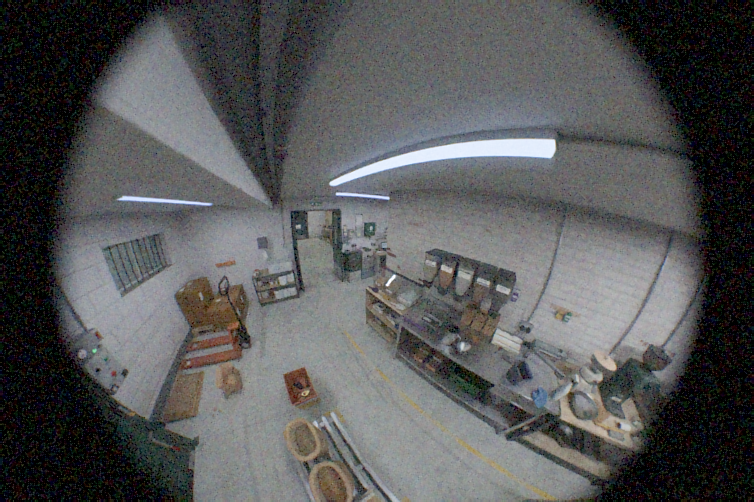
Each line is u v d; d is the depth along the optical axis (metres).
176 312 0.776
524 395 0.386
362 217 4.033
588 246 0.376
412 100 0.225
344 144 0.507
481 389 0.793
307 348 1.710
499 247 1.057
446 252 1.444
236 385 0.723
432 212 1.612
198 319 1.116
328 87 0.177
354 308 2.836
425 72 0.134
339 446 0.513
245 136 0.170
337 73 0.142
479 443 0.431
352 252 3.941
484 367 0.734
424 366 1.336
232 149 0.166
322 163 0.746
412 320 1.379
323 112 0.269
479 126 0.258
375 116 0.308
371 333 2.196
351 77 0.157
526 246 0.841
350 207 3.718
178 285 0.958
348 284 3.790
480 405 0.712
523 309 0.871
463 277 1.130
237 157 0.206
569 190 0.323
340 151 0.585
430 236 1.696
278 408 0.754
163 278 0.654
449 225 1.467
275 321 2.080
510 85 0.092
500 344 0.872
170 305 0.691
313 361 1.514
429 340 1.128
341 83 0.171
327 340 1.943
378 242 4.689
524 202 0.794
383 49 0.093
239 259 2.149
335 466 0.264
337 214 3.501
